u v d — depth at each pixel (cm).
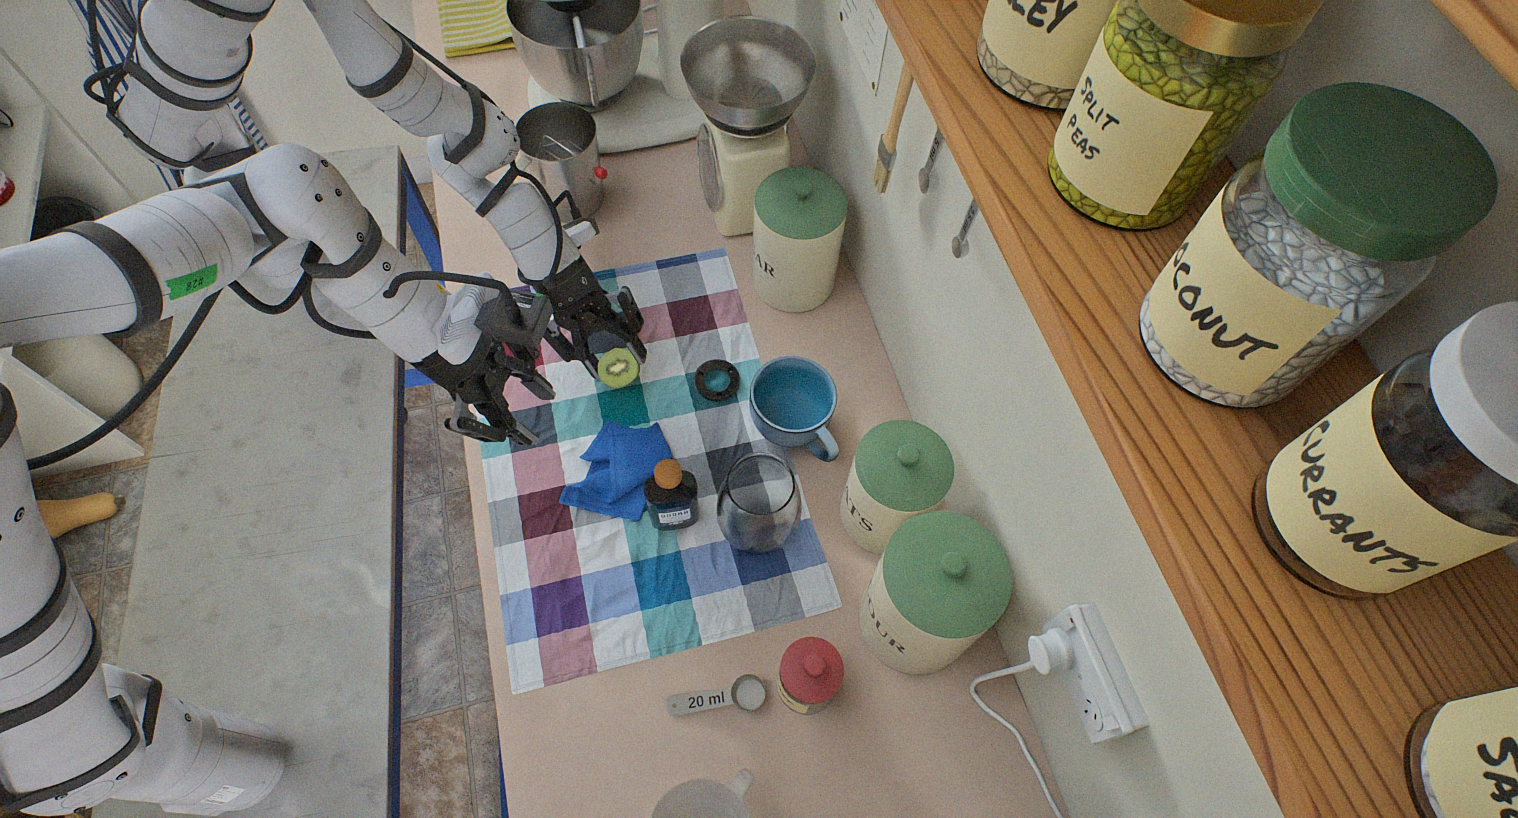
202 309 63.2
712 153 118.8
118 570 192.0
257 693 98.6
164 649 100.5
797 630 101.3
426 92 86.7
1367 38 39.4
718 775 93.5
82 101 201.8
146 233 52.5
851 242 125.3
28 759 60.2
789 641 100.7
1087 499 74.1
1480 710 30.8
